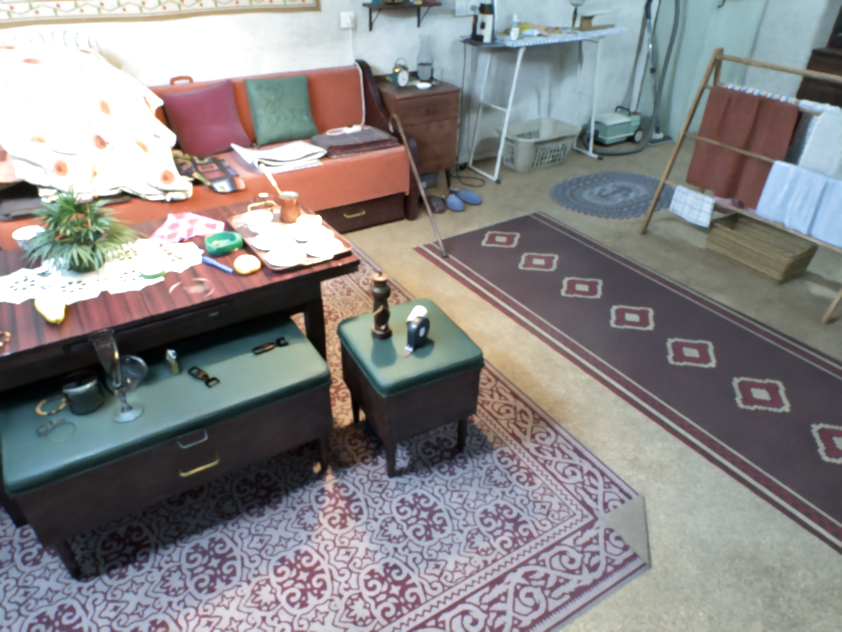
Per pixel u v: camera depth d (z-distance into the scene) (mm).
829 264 3085
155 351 1710
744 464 1934
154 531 1692
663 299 2769
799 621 1506
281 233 1909
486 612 1508
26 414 1485
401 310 1902
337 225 3218
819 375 2319
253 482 1843
